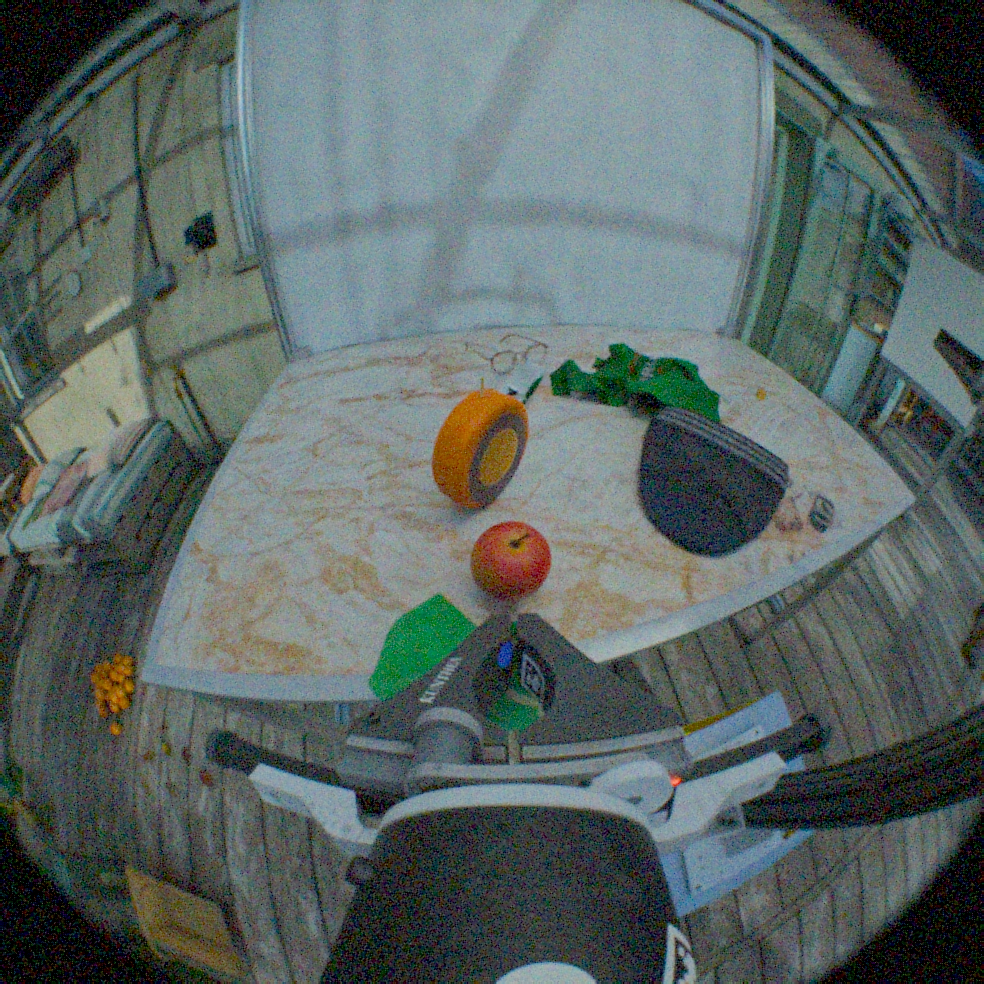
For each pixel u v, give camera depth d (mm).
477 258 655
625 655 252
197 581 286
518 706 211
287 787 51
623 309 792
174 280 901
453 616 268
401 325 740
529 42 279
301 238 537
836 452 437
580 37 262
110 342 935
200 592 277
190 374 1248
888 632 736
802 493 365
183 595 272
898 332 955
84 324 785
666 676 858
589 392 541
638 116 415
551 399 524
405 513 360
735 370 654
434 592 293
